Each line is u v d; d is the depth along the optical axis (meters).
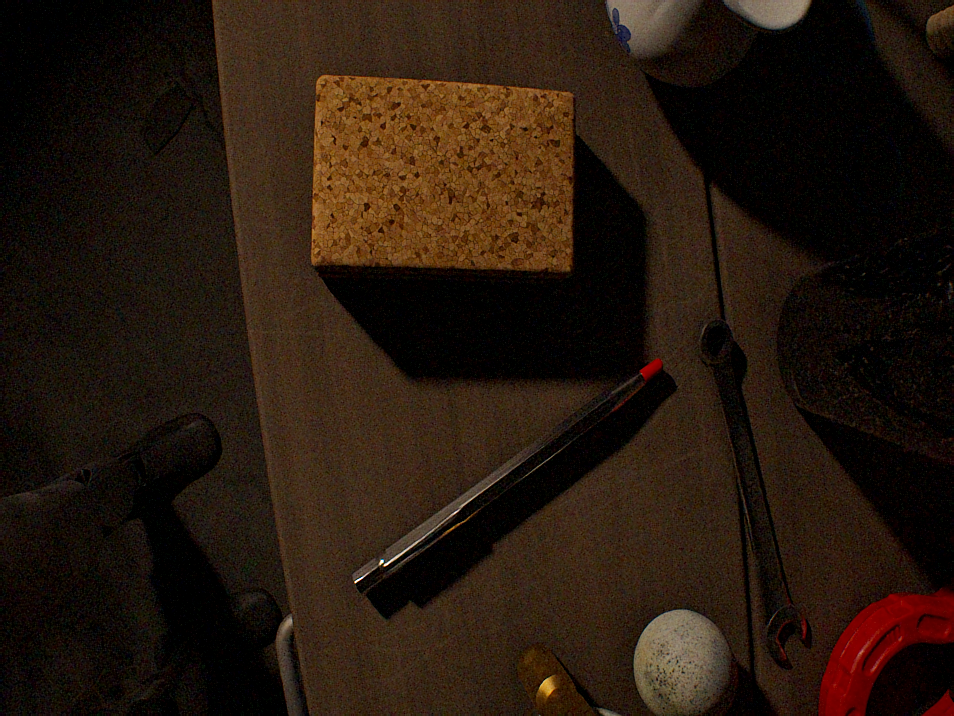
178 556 1.101
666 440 0.329
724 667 0.297
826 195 0.341
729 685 0.299
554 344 0.318
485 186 0.282
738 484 0.333
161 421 1.091
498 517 0.316
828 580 0.348
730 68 0.290
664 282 0.327
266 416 0.298
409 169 0.276
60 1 1.038
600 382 0.323
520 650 0.320
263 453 1.122
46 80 1.040
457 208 0.280
